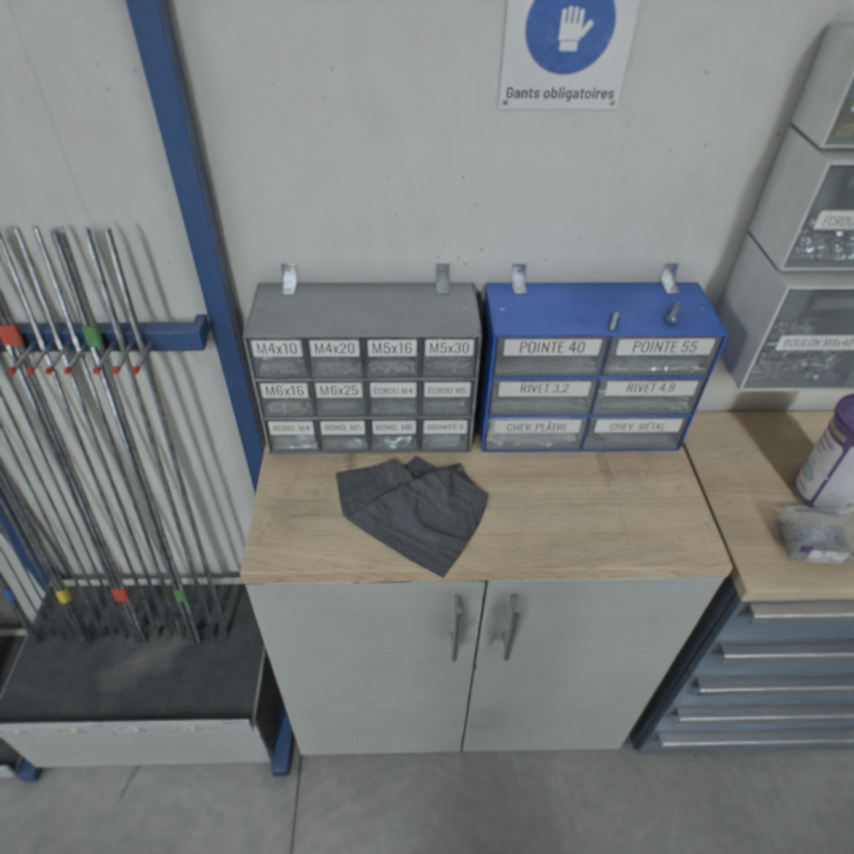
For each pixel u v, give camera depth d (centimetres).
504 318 106.0
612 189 102.6
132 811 157.5
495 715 145.0
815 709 139.2
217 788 161.3
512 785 162.7
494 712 143.9
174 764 165.1
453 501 112.0
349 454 121.2
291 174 99.8
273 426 115.8
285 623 114.5
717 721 138.4
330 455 120.9
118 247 107.6
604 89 92.0
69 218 103.9
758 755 168.4
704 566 105.1
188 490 151.2
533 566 104.6
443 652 123.5
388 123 94.8
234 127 94.7
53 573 139.4
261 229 106.0
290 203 103.0
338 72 89.9
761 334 103.6
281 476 117.2
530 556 106.0
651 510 112.9
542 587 108.2
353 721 145.5
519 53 88.6
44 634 156.8
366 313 106.5
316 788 161.6
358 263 110.8
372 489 115.1
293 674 128.5
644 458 121.5
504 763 166.3
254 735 149.6
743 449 128.9
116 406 113.9
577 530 109.7
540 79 90.9
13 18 84.6
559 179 101.3
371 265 111.1
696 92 92.9
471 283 113.1
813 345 104.3
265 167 98.9
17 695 146.5
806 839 155.3
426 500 111.2
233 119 93.9
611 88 91.9
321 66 89.4
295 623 114.6
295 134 95.6
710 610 119.6
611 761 166.9
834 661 125.6
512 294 110.9
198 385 128.9
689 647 128.6
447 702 139.6
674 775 164.8
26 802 158.6
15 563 170.0
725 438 131.0
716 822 157.5
